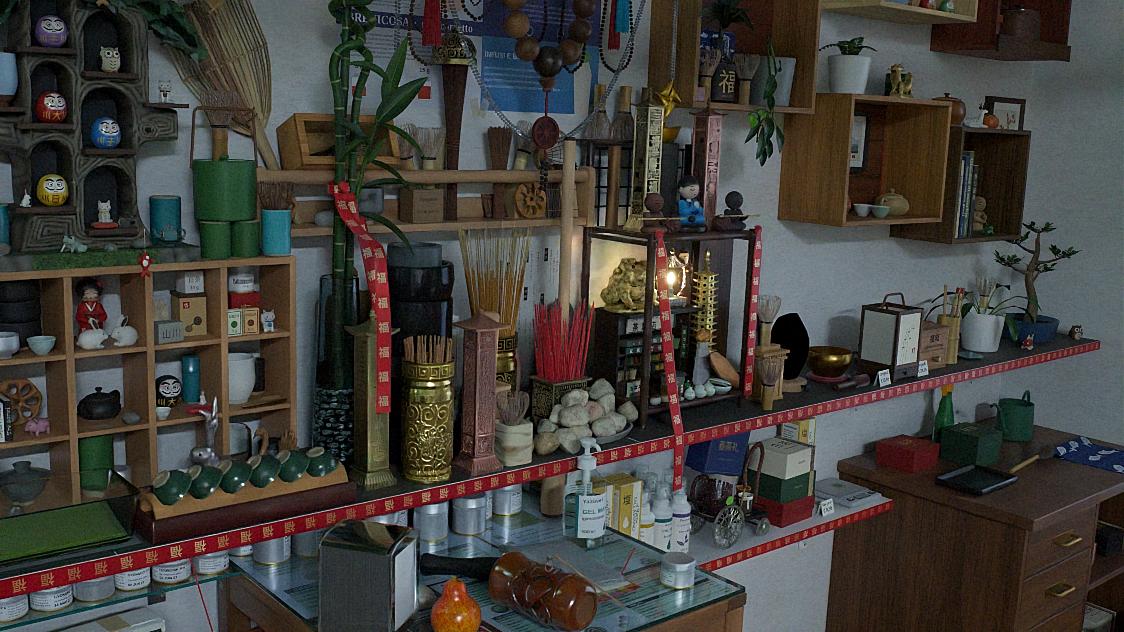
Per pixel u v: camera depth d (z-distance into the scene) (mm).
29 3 1440
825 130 2525
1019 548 2599
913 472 2882
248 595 1741
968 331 3002
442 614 1500
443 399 1740
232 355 1746
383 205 1867
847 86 2512
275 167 1782
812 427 2725
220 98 1666
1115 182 3170
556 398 2029
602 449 1979
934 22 2797
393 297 1820
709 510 2437
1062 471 2939
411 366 1726
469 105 2035
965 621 2724
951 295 3224
